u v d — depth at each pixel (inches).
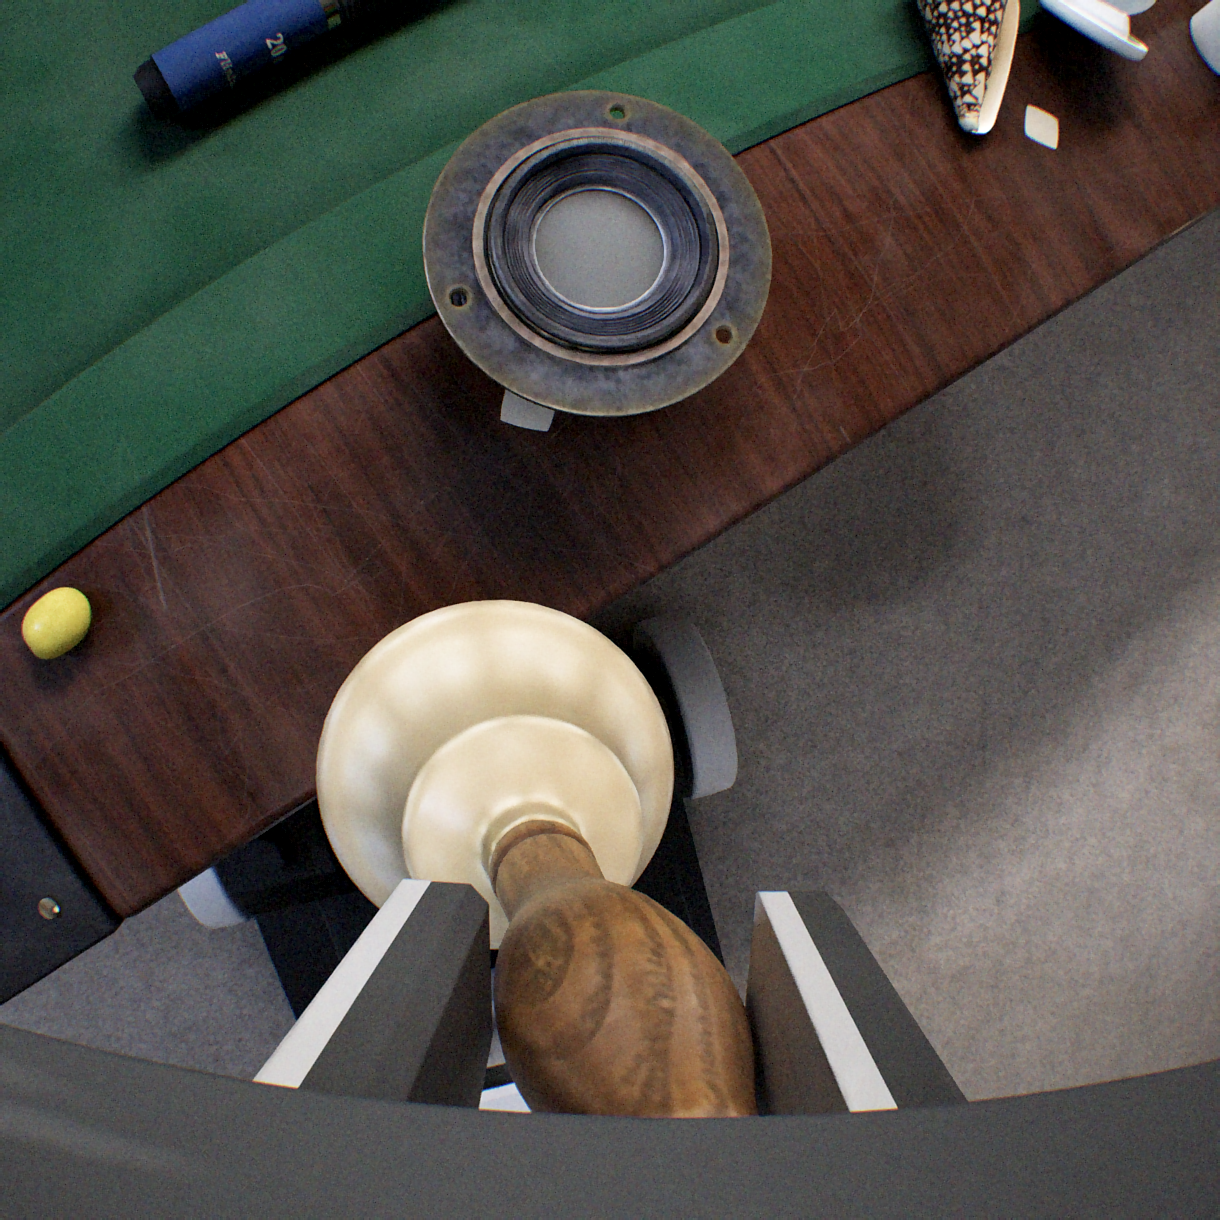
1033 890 50.31
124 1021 41.41
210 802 11.89
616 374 10.55
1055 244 13.88
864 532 47.37
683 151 10.59
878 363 13.34
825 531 46.98
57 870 11.42
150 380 11.56
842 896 47.99
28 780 11.40
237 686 11.92
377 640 12.23
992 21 12.27
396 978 2.82
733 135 12.84
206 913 35.44
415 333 12.17
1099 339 49.81
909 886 48.71
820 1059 2.43
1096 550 50.13
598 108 10.38
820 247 13.12
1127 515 50.51
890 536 47.64
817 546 46.93
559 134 10.25
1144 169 14.24
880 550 47.56
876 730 47.91
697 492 12.92
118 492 11.52
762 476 13.08
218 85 12.35
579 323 10.42
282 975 36.45
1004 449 48.75
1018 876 50.05
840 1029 2.52
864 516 47.34
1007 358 48.64
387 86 13.52
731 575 46.18
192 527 11.73
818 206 13.10
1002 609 49.05
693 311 10.49
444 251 10.15
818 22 13.05
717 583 46.07
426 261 10.12
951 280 13.53
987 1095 50.64
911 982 49.08
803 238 13.07
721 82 12.80
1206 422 51.61
